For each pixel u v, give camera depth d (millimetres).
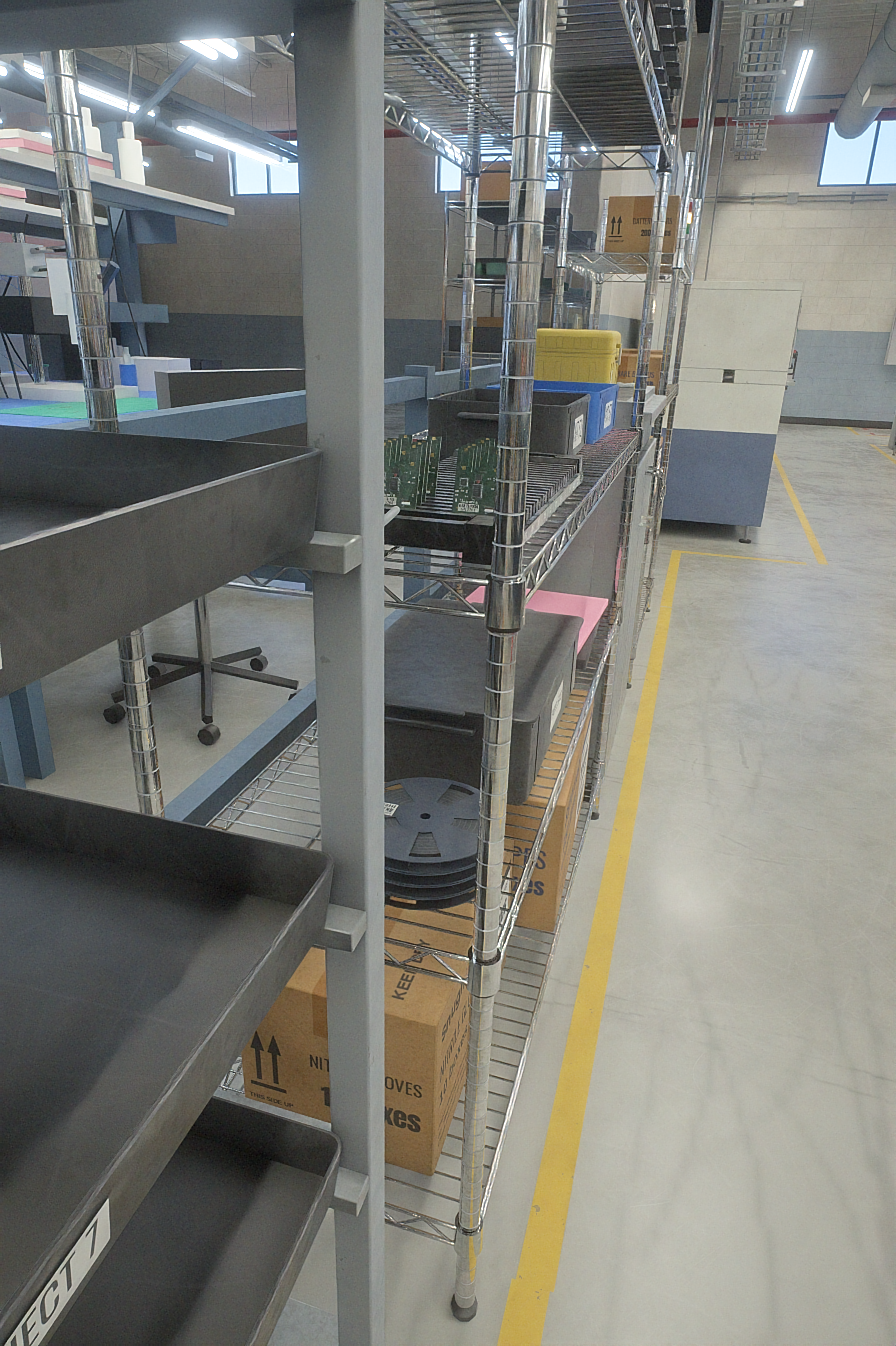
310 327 316
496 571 671
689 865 1921
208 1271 430
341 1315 544
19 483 369
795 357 4514
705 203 10980
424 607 701
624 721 2619
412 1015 949
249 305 13300
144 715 842
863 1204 1181
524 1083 1354
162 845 425
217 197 12840
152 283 13651
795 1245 1125
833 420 11436
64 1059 321
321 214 300
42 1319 227
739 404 4608
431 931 1081
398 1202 1165
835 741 2529
